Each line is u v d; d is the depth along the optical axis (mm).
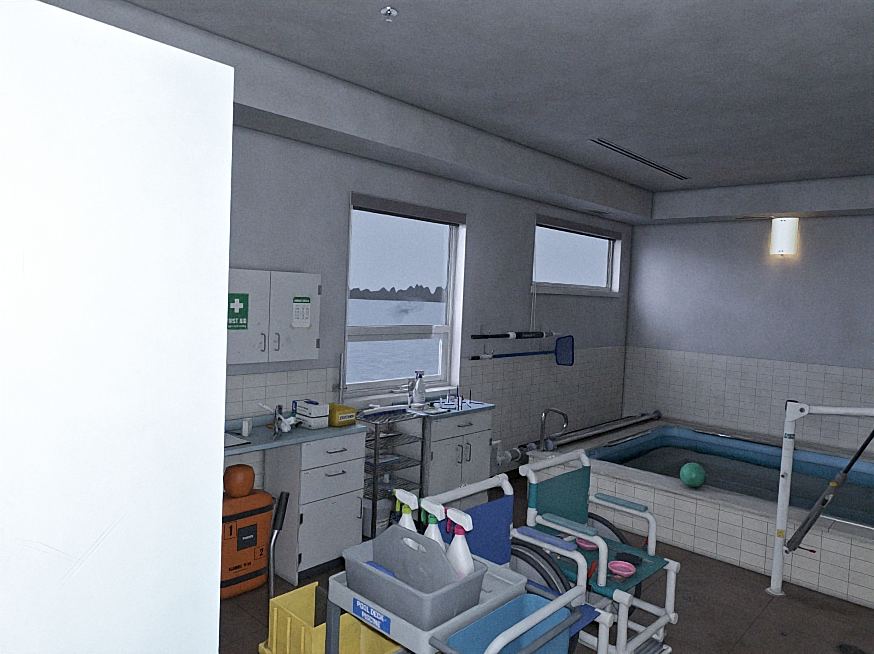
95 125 663
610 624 2419
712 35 2763
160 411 738
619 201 6212
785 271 6276
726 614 3498
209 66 756
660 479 4660
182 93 733
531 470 2950
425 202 4748
